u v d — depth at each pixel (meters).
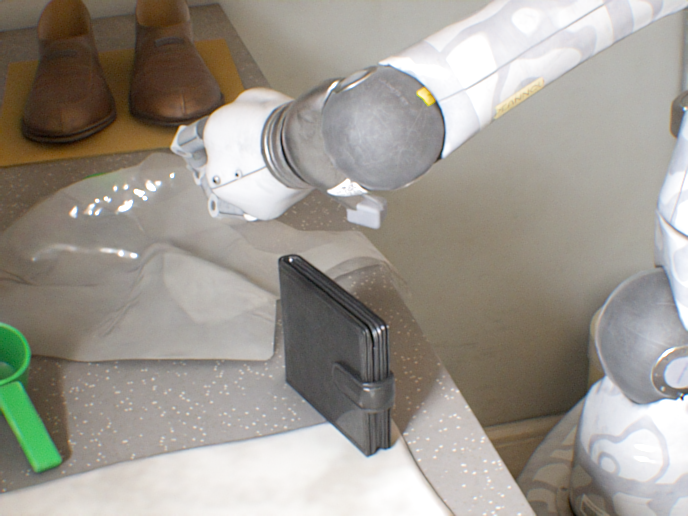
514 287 2.054
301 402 0.847
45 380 0.880
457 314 2.049
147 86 1.314
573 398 2.188
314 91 0.779
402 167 0.741
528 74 0.754
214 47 1.535
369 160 0.737
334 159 0.756
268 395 0.855
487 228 1.992
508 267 2.034
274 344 0.915
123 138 1.278
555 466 1.132
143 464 0.786
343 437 0.806
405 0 1.793
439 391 0.852
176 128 1.296
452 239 1.985
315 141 0.790
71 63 1.327
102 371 0.889
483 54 0.743
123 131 1.295
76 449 0.805
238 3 1.734
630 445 0.983
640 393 0.972
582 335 2.132
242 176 0.853
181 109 1.273
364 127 0.732
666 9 0.778
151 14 1.508
